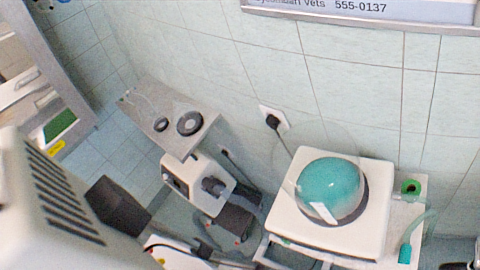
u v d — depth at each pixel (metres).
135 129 0.831
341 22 0.375
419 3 0.342
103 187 0.167
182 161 0.479
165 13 0.512
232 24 0.452
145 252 0.145
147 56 0.696
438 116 0.447
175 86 0.720
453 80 0.398
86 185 0.170
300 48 0.435
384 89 0.438
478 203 0.642
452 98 0.418
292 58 0.453
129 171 0.701
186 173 0.656
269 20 0.421
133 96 0.643
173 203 0.878
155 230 0.218
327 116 0.520
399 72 0.412
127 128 0.777
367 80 0.436
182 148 0.515
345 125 0.522
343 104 0.485
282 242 0.366
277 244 0.857
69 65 0.500
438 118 0.450
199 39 0.513
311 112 0.527
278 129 0.615
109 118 0.675
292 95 0.512
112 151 0.636
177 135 0.552
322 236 0.322
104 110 0.655
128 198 0.191
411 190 0.525
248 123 0.654
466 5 0.329
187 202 0.927
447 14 0.341
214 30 0.478
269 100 0.549
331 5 0.373
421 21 0.354
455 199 0.641
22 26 0.253
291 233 0.318
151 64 0.717
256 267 0.474
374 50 0.400
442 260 0.816
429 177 0.580
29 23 0.278
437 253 0.859
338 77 0.449
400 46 0.386
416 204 0.486
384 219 0.366
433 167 0.548
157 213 0.764
